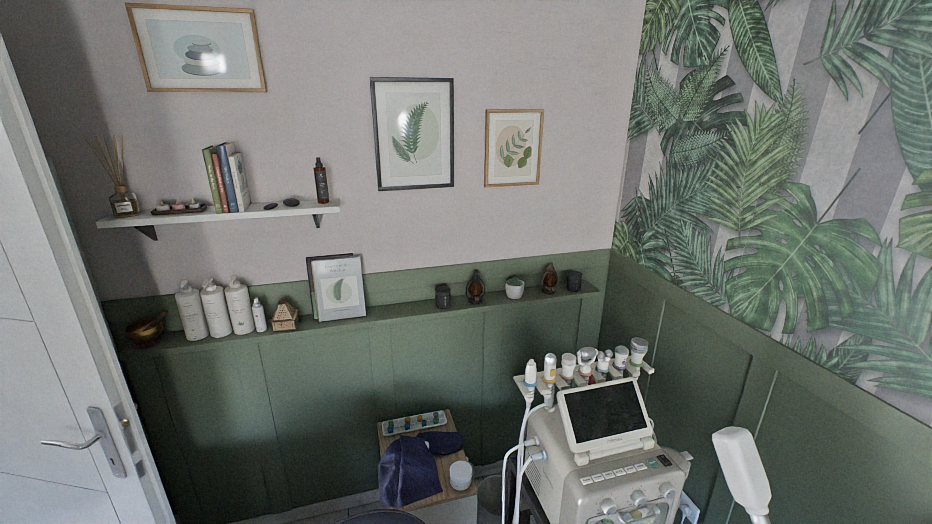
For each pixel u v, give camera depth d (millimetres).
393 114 1507
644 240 1759
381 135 1522
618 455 1013
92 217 1381
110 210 1388
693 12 1413
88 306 977
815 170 1094
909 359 945
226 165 1315
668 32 1525
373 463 1922
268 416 1683
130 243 1438
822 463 1150
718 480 1493
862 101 982
